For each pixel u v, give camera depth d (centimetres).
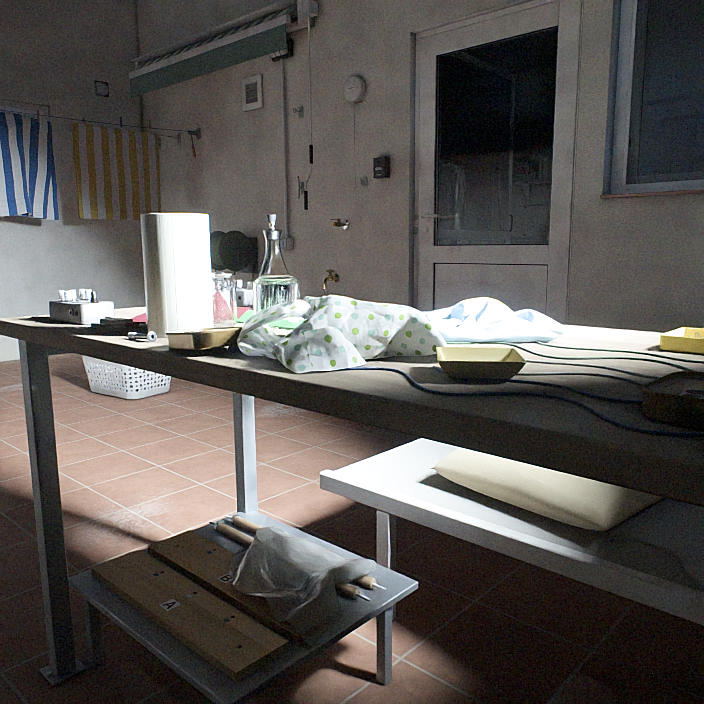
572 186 316.5
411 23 361.5
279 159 450.1
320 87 414.9
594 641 143.0
